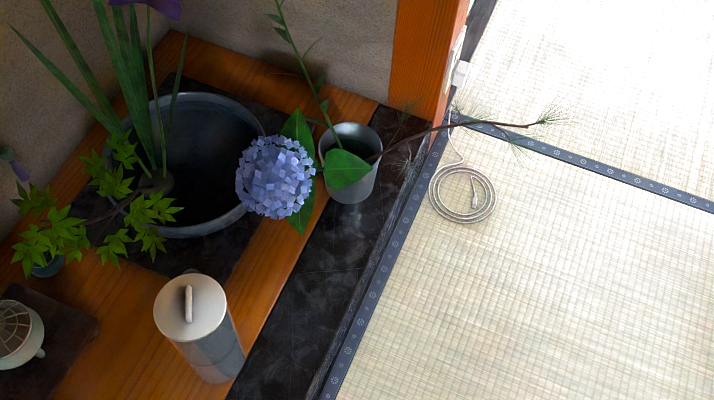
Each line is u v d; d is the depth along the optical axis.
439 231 1.334
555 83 1.539
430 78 1.226
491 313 1.250
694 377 1.199
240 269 1.149
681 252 1.327
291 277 1.144
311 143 0.951
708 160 1.442
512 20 1.637
